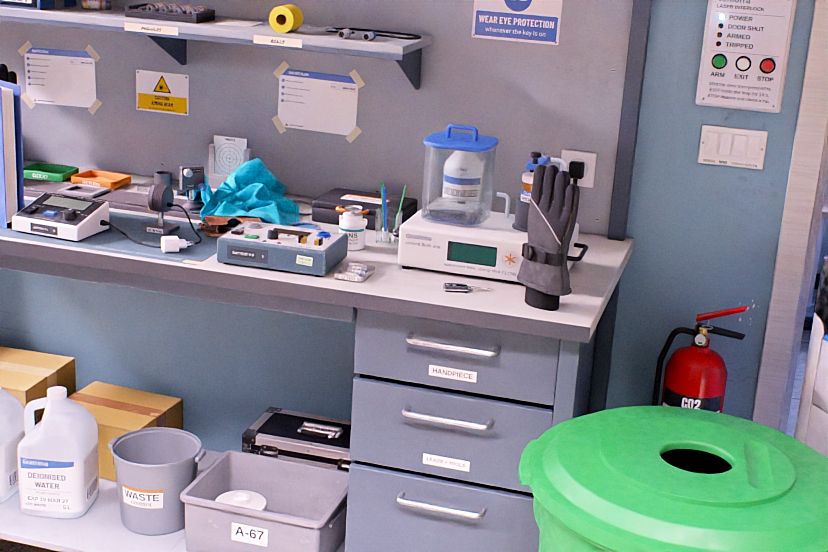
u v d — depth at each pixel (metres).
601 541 2.005
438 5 2.978
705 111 2.906
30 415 3.073
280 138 3.186
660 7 2.871
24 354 3.507
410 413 2.556
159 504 2.989
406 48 2.799
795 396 4.525
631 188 3.004
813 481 2.155
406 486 2.650
